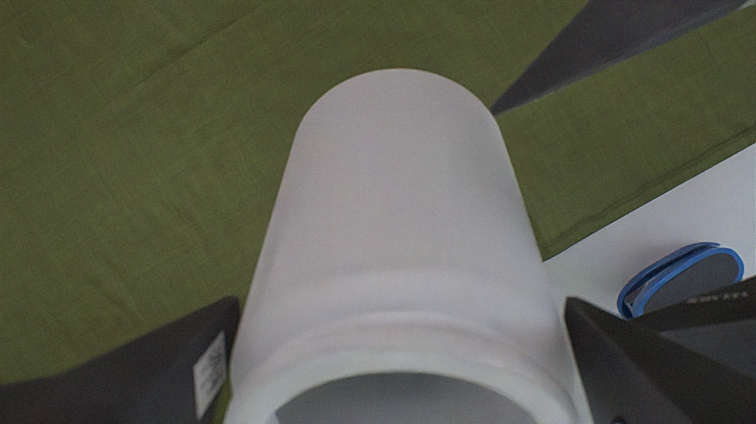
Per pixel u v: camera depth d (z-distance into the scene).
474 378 0.092
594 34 0.121
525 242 0.123
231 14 0.374
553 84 0.130
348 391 0.157
